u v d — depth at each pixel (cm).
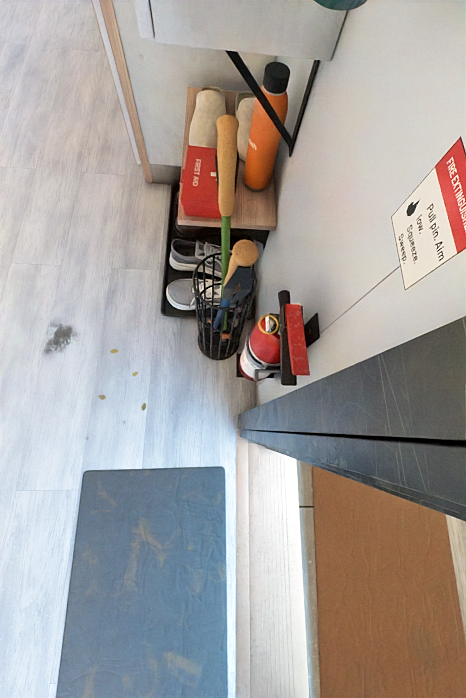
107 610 77.5
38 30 142.4
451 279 19.0
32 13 145.7
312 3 34.8
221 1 34.7
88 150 123.1
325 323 39.9
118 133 127.2
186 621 78.2
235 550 84.4
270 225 72.6
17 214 111.2
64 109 128.7
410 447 14.3
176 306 102.7
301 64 55.2
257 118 58.3
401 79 24.8
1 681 72.0
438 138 20.5
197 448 91.7
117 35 75.3
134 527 83.6
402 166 24.3
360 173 31.4
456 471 11.6
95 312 102.2
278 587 82.2
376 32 29.0
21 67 134.1
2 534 80.9
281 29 37.1
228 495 88.5
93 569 79.9
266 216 73.3
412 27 23.6
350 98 34.3
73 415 91.6
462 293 18.1
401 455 14.9
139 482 87.1
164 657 75.6
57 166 119.3
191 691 74.0
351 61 34.3
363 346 29.7
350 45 34.7
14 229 109.2
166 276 107.7
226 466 90.8
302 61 54.6
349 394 19.9
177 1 34.7
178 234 112.5
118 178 120.1
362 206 30.8
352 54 34.1
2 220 109.9
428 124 21.5
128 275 107.4
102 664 74.2
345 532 87.7
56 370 95.2
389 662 79.1
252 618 79.8
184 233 111.2
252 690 75.3
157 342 100.8
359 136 31.9
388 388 15.6
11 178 115.8
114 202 116.4
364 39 31.4
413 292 22.6
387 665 78.9
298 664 77.5
